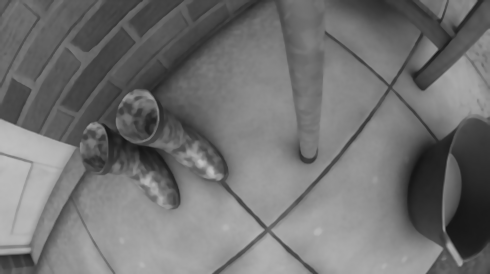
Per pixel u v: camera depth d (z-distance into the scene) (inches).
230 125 19.57
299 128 11.71
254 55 21.10
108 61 14.75
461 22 9.05
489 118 9.22
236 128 19.43
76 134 16.33
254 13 22.60
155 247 17.48
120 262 17.32
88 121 16.86
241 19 22.58
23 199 15.23
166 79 21.79
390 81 18.63
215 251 16.88
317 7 4.44
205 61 21.67
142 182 15.86
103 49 13.54
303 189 17.38
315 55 6.00
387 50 19.51
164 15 15.98
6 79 6.73
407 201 15.55
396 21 20.35
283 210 17.15
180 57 21.51
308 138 12.31
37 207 18.40
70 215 19.41
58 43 9.61
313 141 12.96
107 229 18.44
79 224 18.96
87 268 17.33
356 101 18.62
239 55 21.32
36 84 9.64
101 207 19.16
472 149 12.42
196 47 22.22
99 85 15.54
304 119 10.10
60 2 7.69
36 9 6.34
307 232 16.39
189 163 16.37
